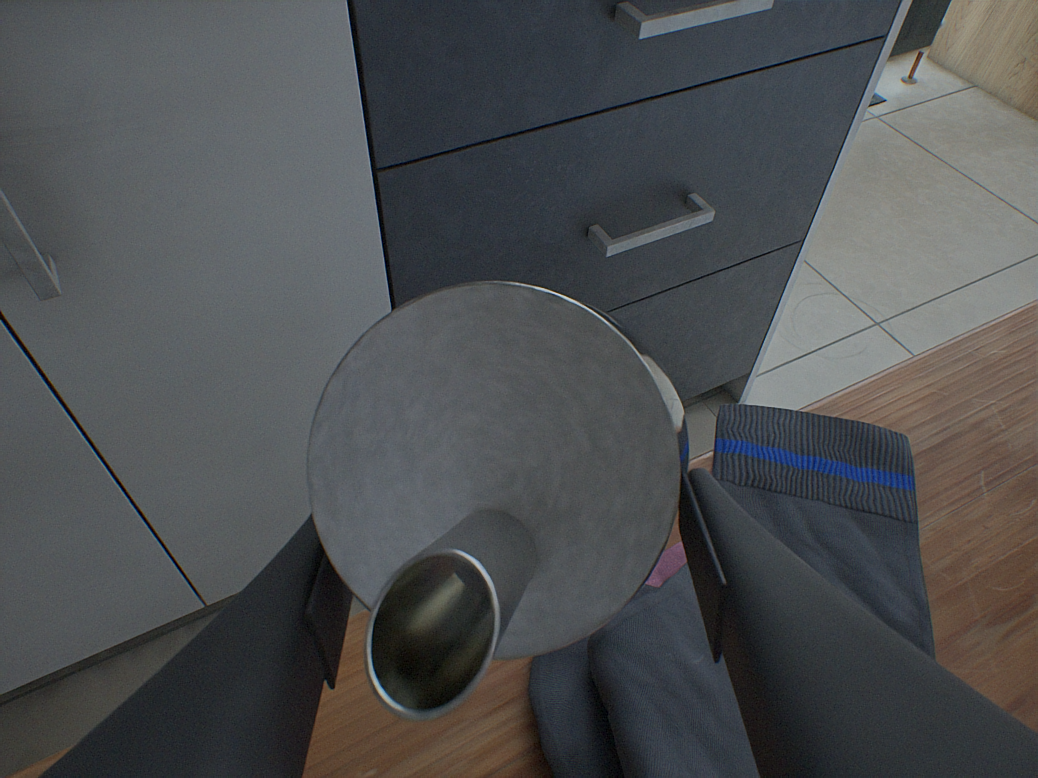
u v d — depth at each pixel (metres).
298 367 0.784
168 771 0.082
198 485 0.837
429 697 0.068
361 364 0.106
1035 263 1.676
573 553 0.102
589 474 0.102
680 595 0.230
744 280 1.090
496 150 0.709
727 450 0.277
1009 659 0.232
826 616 0.094
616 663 0.206
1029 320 0.331
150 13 0.494
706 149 0.851
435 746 0.211
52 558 0.807
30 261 0.531
